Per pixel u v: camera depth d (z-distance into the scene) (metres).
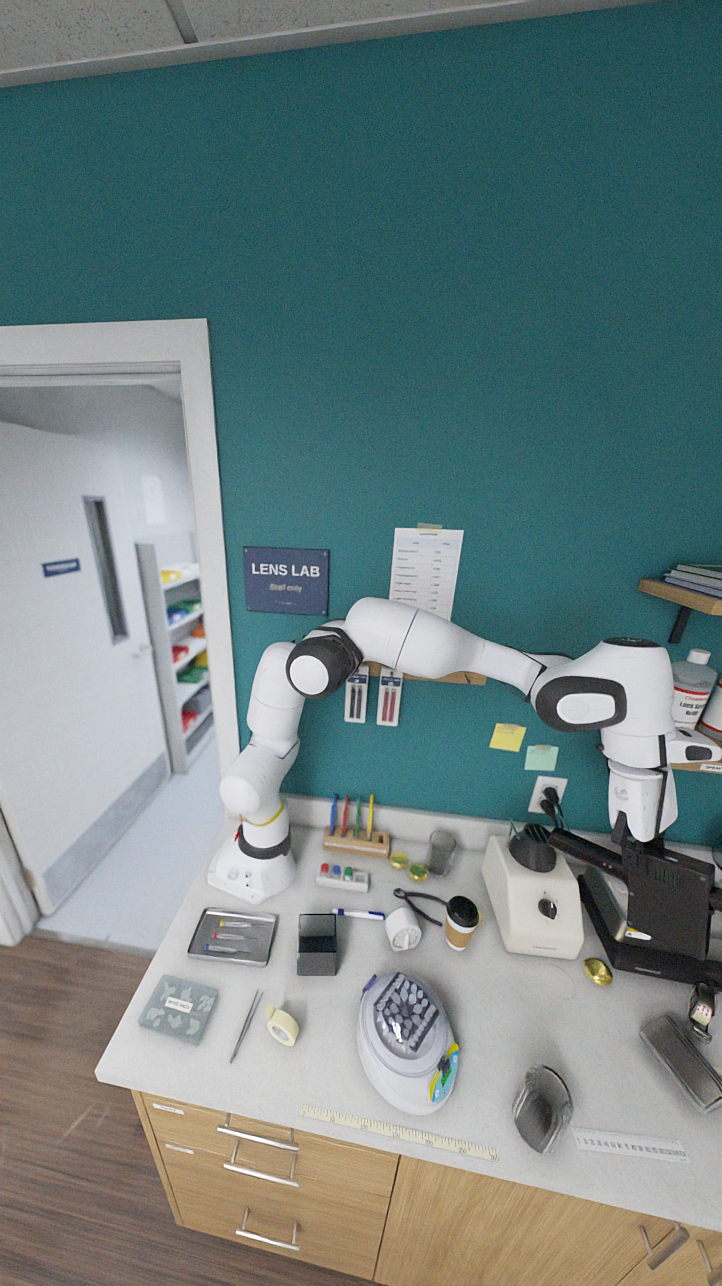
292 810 1.122
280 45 0.578
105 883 1.951
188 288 0.713
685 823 0.971
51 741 1.699
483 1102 0.619
